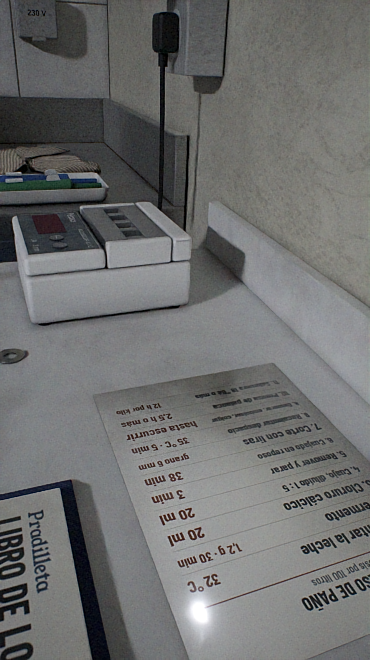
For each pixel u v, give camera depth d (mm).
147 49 879
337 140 397
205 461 312
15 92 1172
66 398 365
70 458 312
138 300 475
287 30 448
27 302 455
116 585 239
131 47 984
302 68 432
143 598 234
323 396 379
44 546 245
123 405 359
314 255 447
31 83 1173
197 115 684
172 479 298
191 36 555
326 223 424
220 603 232
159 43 573
